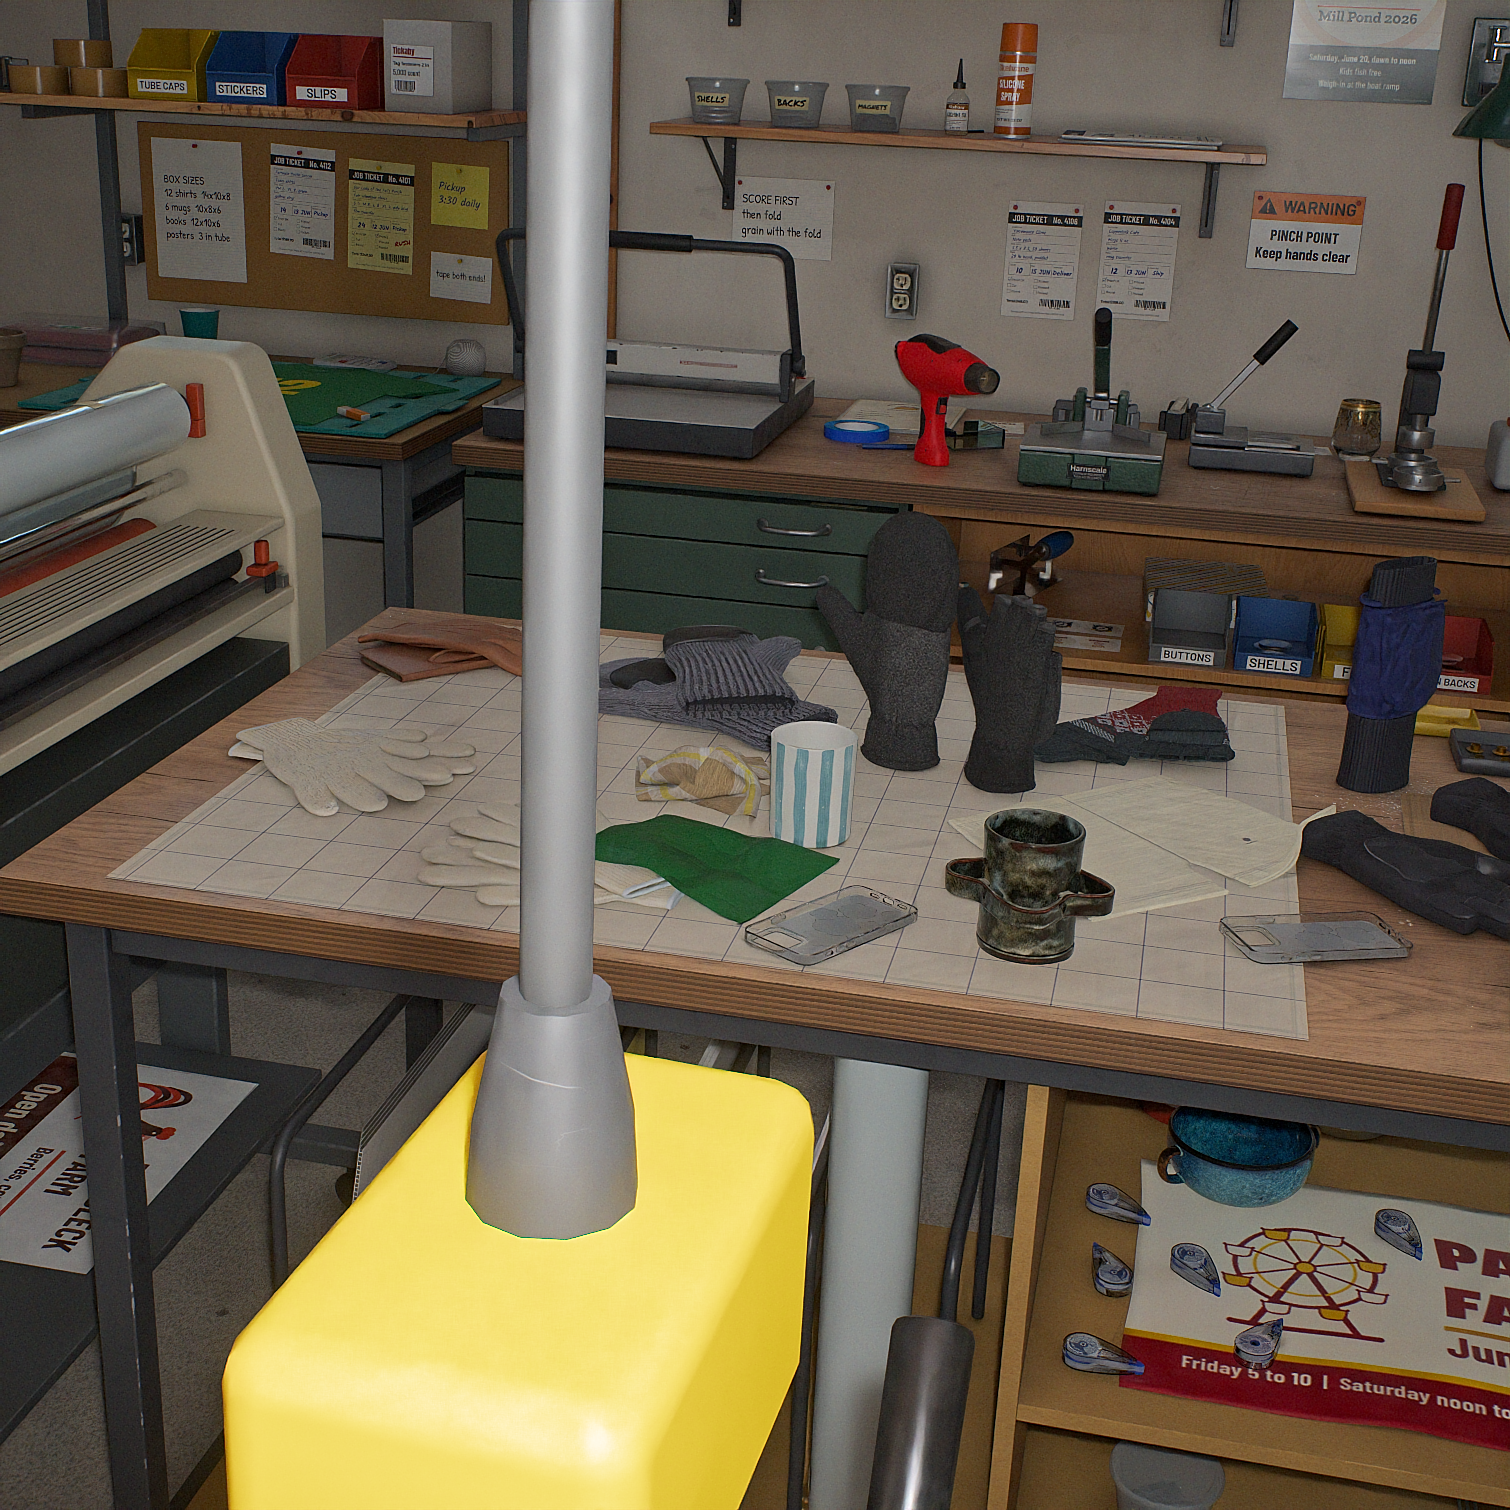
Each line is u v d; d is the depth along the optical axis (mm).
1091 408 3407
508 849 1798
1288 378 3831
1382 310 3754
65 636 2036
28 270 4344
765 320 4020
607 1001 285
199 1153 2576
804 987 1614
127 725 2244
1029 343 3919
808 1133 330
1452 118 3622
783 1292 325
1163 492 3307
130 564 2267
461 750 2063
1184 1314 1924
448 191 4030
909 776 2067
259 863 1797
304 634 2576
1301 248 3749
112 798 1932
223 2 4057
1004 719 2002
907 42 3788
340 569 4409
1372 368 3791
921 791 2028
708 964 1642
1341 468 3548
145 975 2656
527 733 271
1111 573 3910
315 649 2614
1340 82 3643
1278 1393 1815
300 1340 263
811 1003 1617
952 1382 640
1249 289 3795
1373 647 2021
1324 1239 2052
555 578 262
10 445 2089
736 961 1647
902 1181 1788
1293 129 3687
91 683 2142
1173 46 3687
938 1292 2503
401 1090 2024
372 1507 261
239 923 1715
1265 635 3512
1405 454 3386
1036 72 3754
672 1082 331
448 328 4174
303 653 2579
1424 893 1776
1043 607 1975
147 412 2335
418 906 1724
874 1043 1670
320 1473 261
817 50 3829
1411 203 3683
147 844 1831
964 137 3594
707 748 2025
